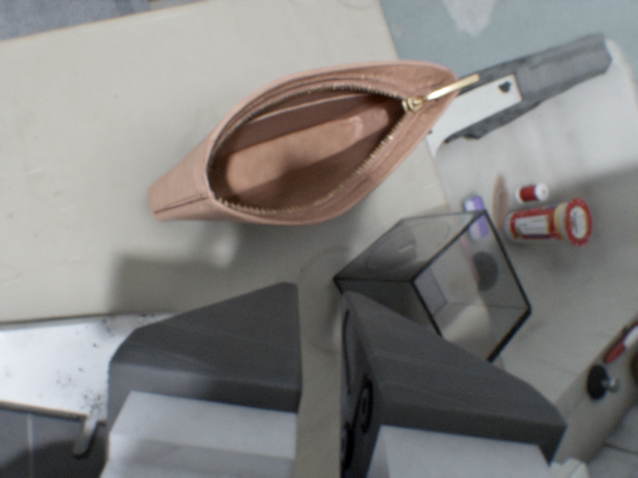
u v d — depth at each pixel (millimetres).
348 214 362
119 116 283
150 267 287
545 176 881
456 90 279
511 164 859
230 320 93
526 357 698
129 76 288
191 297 298
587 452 635
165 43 300
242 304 104
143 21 295
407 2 1061
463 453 70
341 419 104
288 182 311
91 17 1116
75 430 239
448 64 1045
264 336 87
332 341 348
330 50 363
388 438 70
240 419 69
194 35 310
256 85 330
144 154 289
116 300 276
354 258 362
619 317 717
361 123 361
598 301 770
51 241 261
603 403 660
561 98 815
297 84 240
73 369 248
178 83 302
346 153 329
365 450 79
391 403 71
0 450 223
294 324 96
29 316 254
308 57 353
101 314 272
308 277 341
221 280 309
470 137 802
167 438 64
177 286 294
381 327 104
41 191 260
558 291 832
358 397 91
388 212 382
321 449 338
